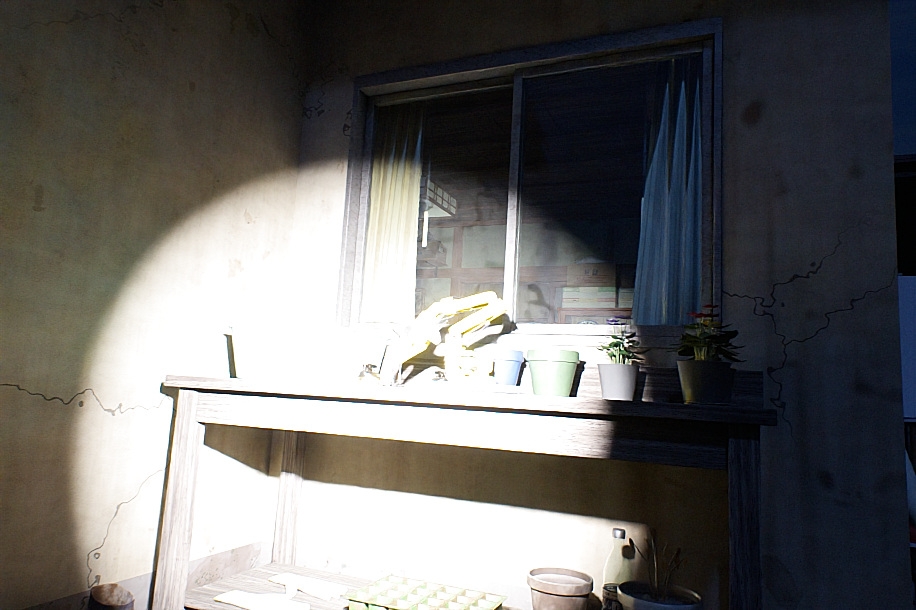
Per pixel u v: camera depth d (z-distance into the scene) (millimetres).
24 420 1358
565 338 1753
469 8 2039
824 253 1546
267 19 2066
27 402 1363
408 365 1892
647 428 1172
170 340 1705
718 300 1617
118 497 1562
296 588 1658
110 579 1544
